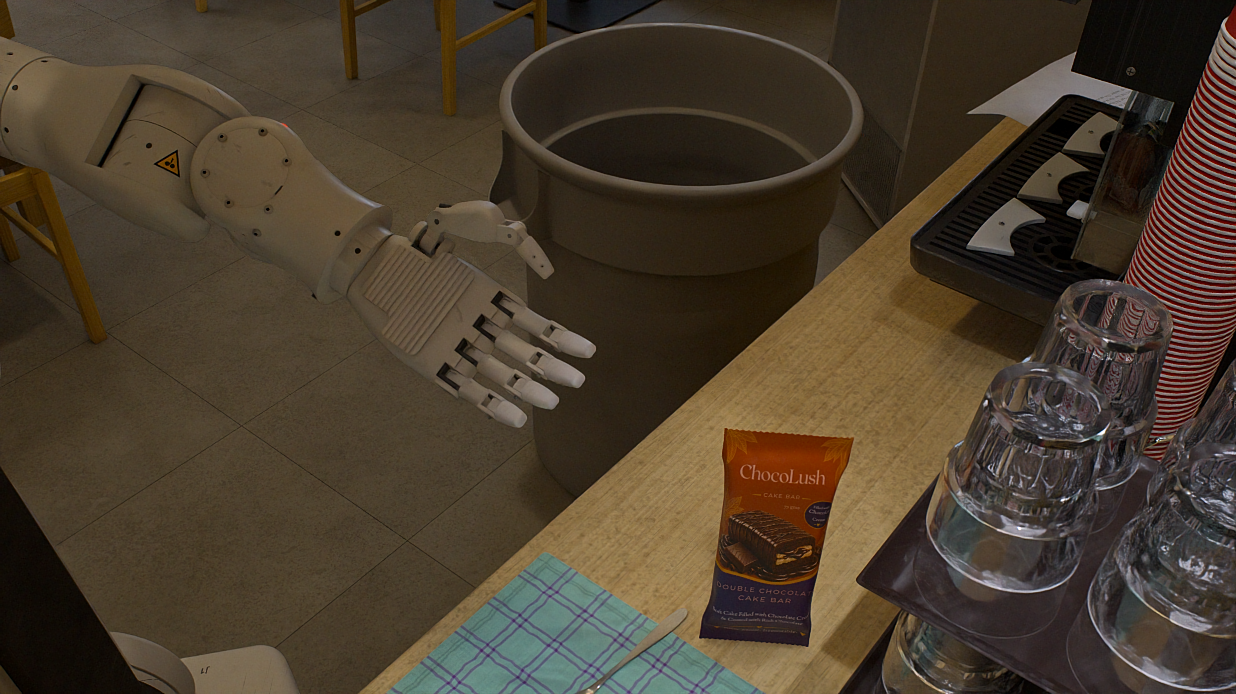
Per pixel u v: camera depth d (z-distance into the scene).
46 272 2.533
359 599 1.861
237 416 2.189
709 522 0.888
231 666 1.315
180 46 3.430
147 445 2.123
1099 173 1.099
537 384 0.722
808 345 1.060
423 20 3.614
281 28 3.544
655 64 1.965
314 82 3.268
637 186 1.526
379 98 3.202
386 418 2.194
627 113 1.998
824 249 2.673
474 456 2.120
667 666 0.784
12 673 0.834
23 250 2.596
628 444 1.875
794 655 0.795
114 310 2.434
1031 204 1.053
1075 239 1.009
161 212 0.740
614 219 1.590
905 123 2.510
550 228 1.674
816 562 0.734
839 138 1.785
